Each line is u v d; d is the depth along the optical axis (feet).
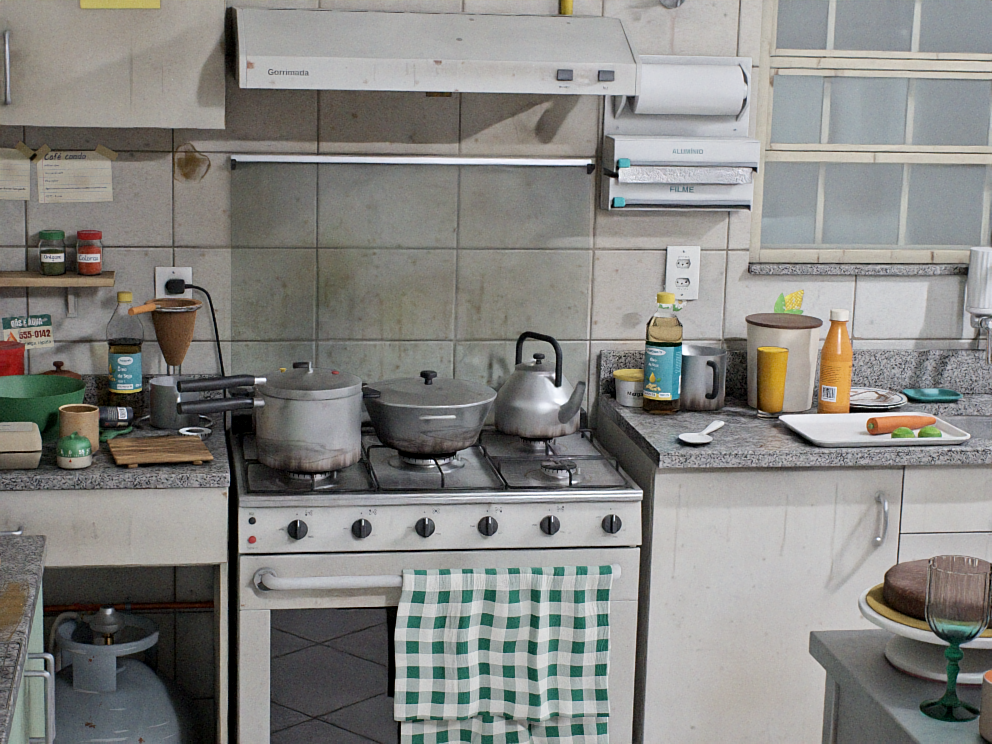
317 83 11.922
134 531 11.887
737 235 14.120
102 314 13.489
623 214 13.951
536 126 13.723
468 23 12.428
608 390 14.090
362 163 13.575
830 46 14.120
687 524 12.622
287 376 12.194
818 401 13.587
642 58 13.703
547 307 13.995
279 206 13.432
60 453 11.862
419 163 13.546
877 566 12.899
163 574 13.923
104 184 13.312
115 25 12.165
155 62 12.249
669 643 12.765
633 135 13.759
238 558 12.119
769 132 14.149
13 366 13.036
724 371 13.744
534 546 12.264
